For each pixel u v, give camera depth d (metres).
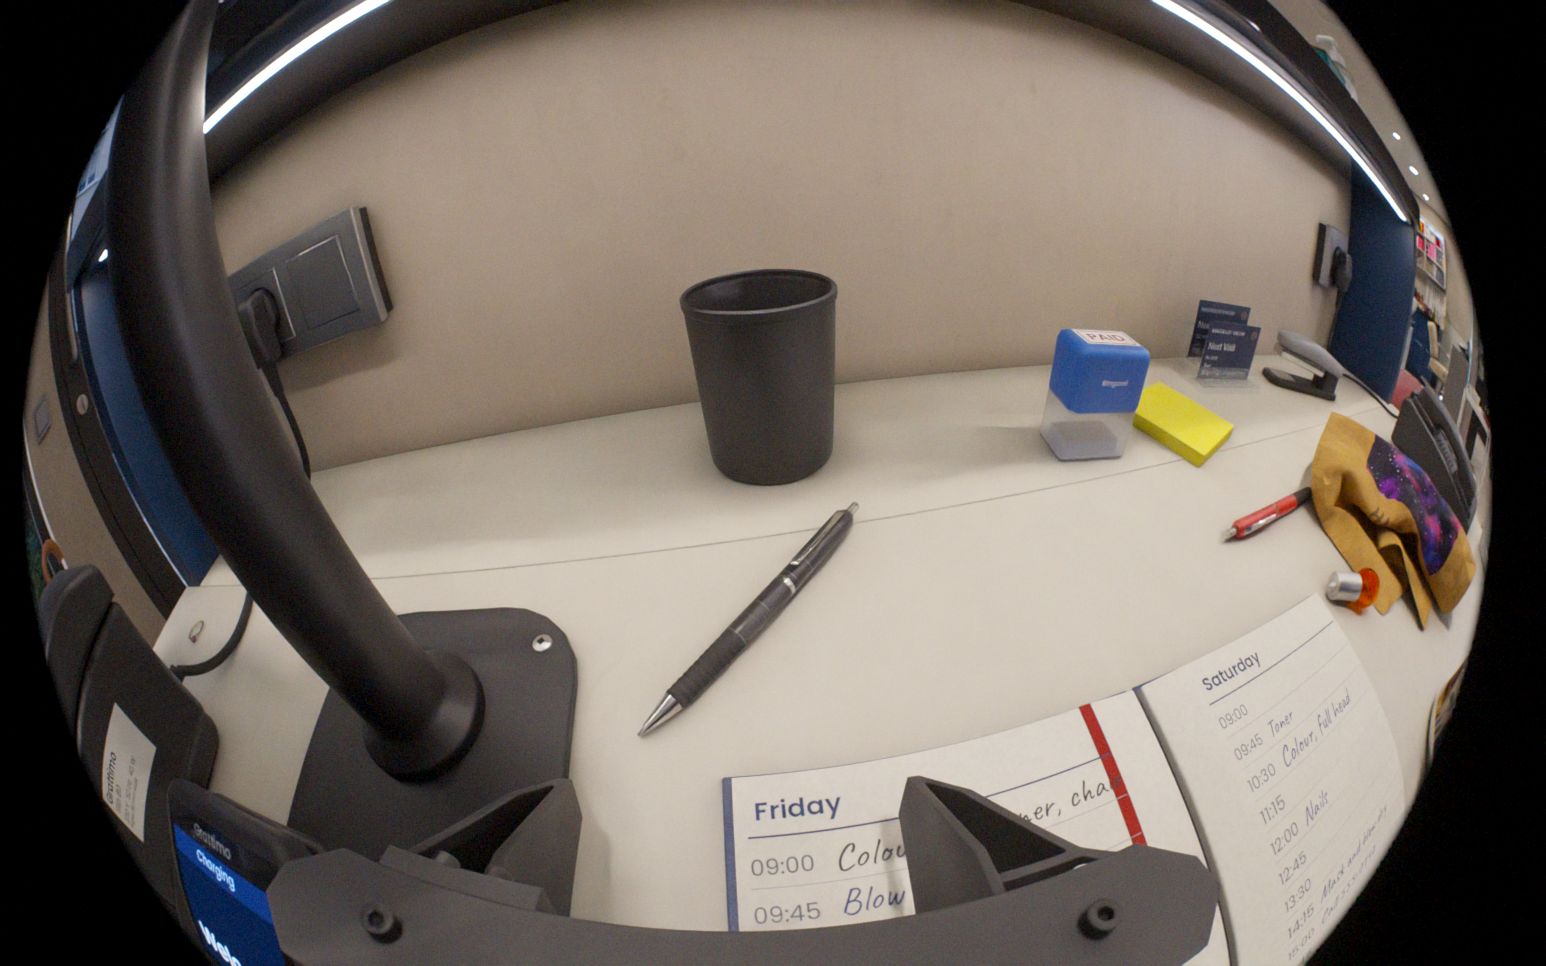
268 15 0.059
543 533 0.253
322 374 0.294
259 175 0.194
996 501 0.242
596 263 0.291
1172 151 0.261
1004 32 0.219
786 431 0.249
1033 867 0.065
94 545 0.353
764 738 0.157
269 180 0.200
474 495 0.287
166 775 0.071
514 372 0.324
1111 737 0.125
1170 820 0.095
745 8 0.210
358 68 0.164
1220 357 0.313
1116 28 0.193
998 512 0.236
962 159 0.273
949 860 0.072
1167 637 0.159
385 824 0.116
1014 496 0.244
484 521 0.265
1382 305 0.252
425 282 0.276
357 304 0.253
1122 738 0.124
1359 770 0.059
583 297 0.302
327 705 0.154
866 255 0.308
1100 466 0.256
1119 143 0.262
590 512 0.264
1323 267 0.297
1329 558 0.158
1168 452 0.259
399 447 0.341
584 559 0.236
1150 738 0.122
